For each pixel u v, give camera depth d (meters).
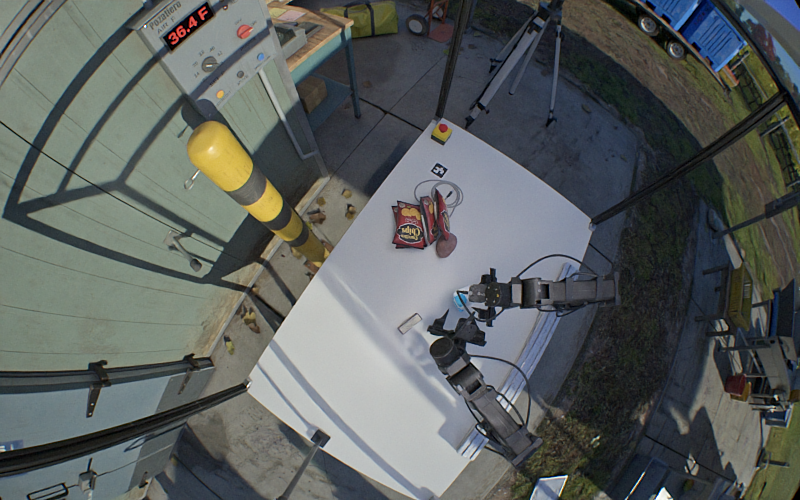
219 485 1.355
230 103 0.822
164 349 1.112
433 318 1.030
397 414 0.939
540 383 1.640
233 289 1.556
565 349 1.697
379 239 1.097
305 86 1.605
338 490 1.427
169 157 0.708
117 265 0.669
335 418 0.928
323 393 0.950
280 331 1.001
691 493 0.890
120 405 0.753
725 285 1.451
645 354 1.667
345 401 0.946
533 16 1.303
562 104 2.229
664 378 1.601
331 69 2.230
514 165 1.196
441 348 0.646
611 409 1.561
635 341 1.699
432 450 0.903
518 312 1.040
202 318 1.364
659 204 2.018
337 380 0.965
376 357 0.991
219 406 1.535
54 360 0.415
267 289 1.755
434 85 2.198
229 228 1.240
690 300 1.785
